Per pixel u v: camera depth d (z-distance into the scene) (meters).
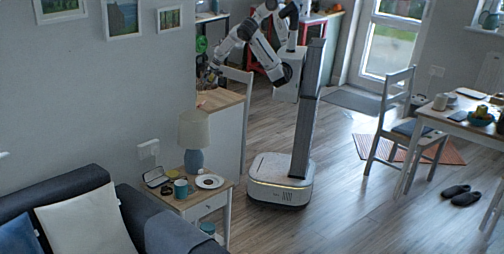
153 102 2.696
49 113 2.293
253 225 3.475
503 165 4.207
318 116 5.052
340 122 4.931
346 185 3.928
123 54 2.416
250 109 5.198
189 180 2.903
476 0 4.352
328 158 4.302
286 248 3.261
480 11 4.464
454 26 4.578
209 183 2.850
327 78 5.755
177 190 2.681
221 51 3.082
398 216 3.572
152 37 2.486
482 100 3.446
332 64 5.686
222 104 3.371
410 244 3.301
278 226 3.466
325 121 4.950
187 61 2.723
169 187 2.795
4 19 1.957
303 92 3.120
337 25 5.384
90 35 2.246
